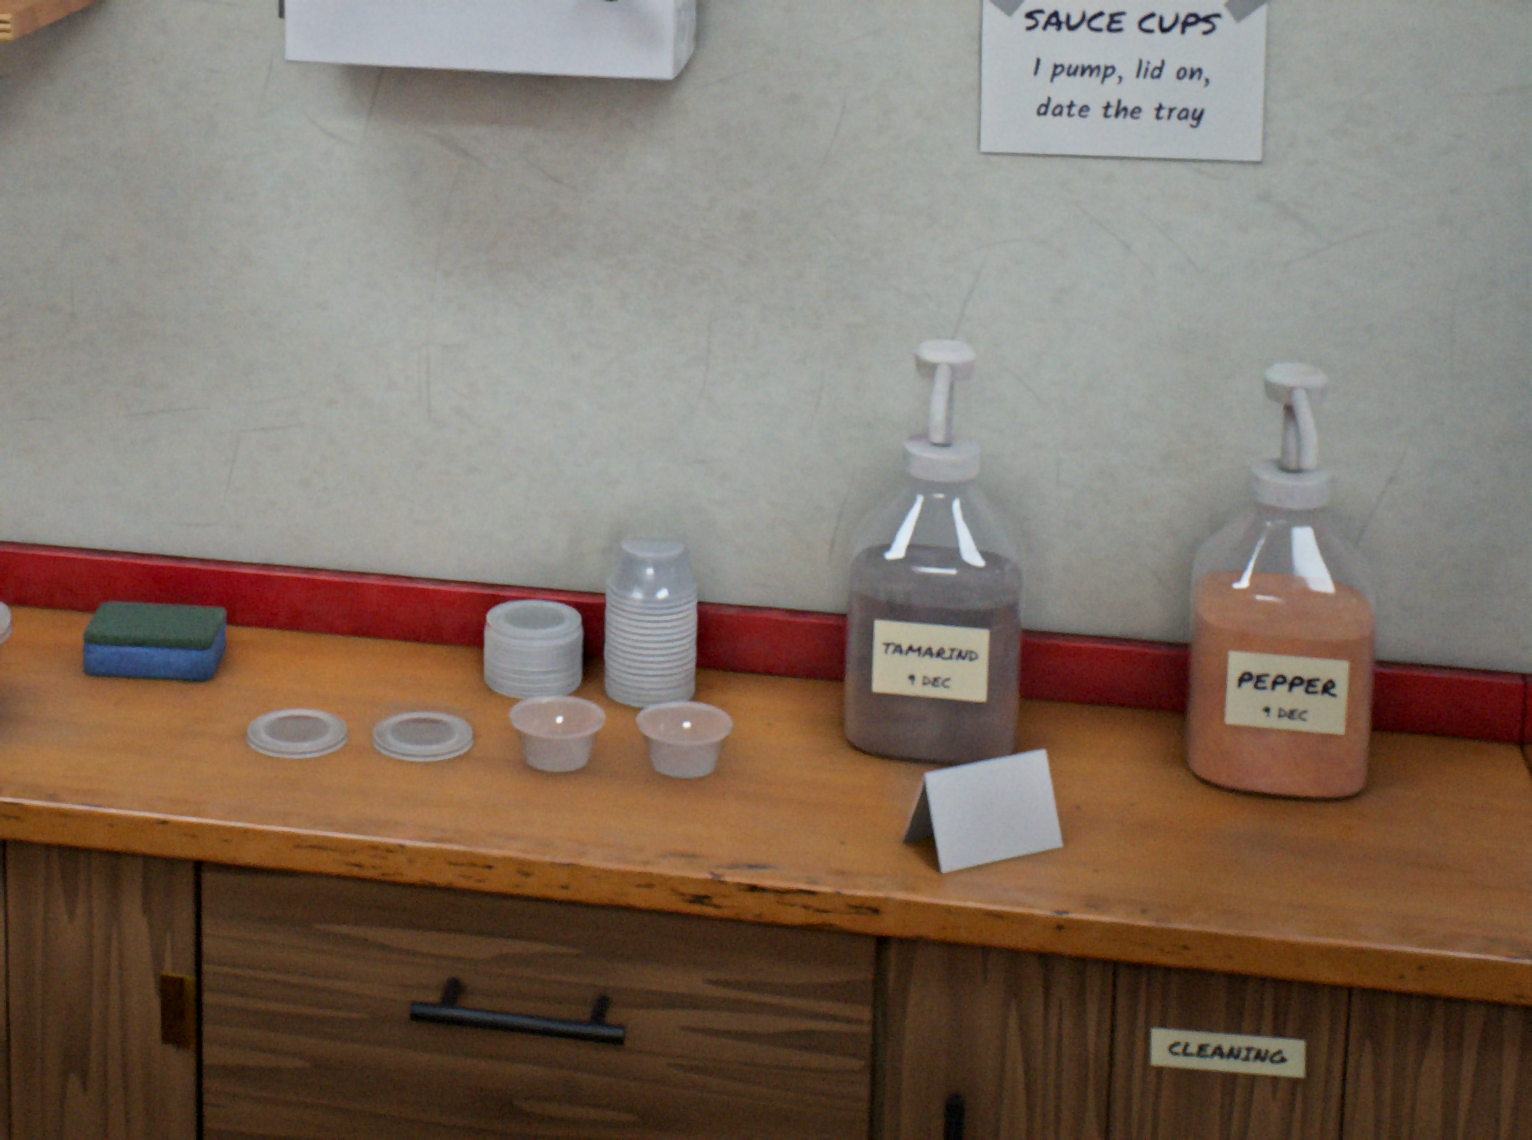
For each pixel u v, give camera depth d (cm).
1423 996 164.4
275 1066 180.6
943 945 170.0
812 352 197.7
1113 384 193.7
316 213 203.7
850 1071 172.5
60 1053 183.8
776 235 196.9
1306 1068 166.5
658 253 198.9
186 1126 182.7
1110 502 195.0
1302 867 171.9
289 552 208.4
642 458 201.6
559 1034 171.4
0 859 182.4
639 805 179.4
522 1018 172.0
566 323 201.1
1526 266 186.7
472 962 176.6
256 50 202.7
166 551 210.4
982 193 193.4
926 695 184.8
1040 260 193.3
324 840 175.2
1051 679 196.2
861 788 182.2
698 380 199.8
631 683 194.4
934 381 182.4
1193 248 191.1
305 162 203.3
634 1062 175.4
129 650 198.2
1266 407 191.7
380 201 202.6
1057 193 192.4
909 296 195.6
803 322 197.5
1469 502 189.9
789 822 177.2
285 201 204.1
